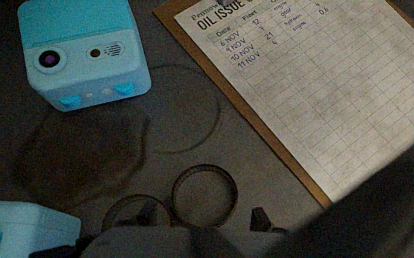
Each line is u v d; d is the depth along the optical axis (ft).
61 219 0.927
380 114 1.256
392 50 1.336
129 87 1.106
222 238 0.502
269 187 1.164
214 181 1.155
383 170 0.201
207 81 1.253
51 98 1.070
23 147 1.132
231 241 0.525
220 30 1.298
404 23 1.375
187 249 0.471
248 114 1.220
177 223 1.108
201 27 1.294
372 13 1.376
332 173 1.180
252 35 1.303
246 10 1.331
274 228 0.720
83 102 1.141
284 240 0.199
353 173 1.186
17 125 1.152
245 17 1.322
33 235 0.802
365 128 1.236
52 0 1.091
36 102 1.179
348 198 0.202
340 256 0.165
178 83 1.241
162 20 1.295
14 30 1.245
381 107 1.264
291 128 1.213
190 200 1.131
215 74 1.252
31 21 1.065
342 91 1.269
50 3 1.087
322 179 1.171
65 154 1.137
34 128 1.154
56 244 0.906
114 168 1.138
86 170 1.130
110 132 1.171
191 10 1.311
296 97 1.247
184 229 0.582
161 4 1.325
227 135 1.203
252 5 1.340
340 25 1.348
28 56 1.034
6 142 1.134
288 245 0.192
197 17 1.305
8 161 1.118
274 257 0.186
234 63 1.264
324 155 1.196
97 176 1.126
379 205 0.177
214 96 1.239
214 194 1.143
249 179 1.166
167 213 1.114
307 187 1.165
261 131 1.206
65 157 1.134
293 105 1.238
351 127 1.233
